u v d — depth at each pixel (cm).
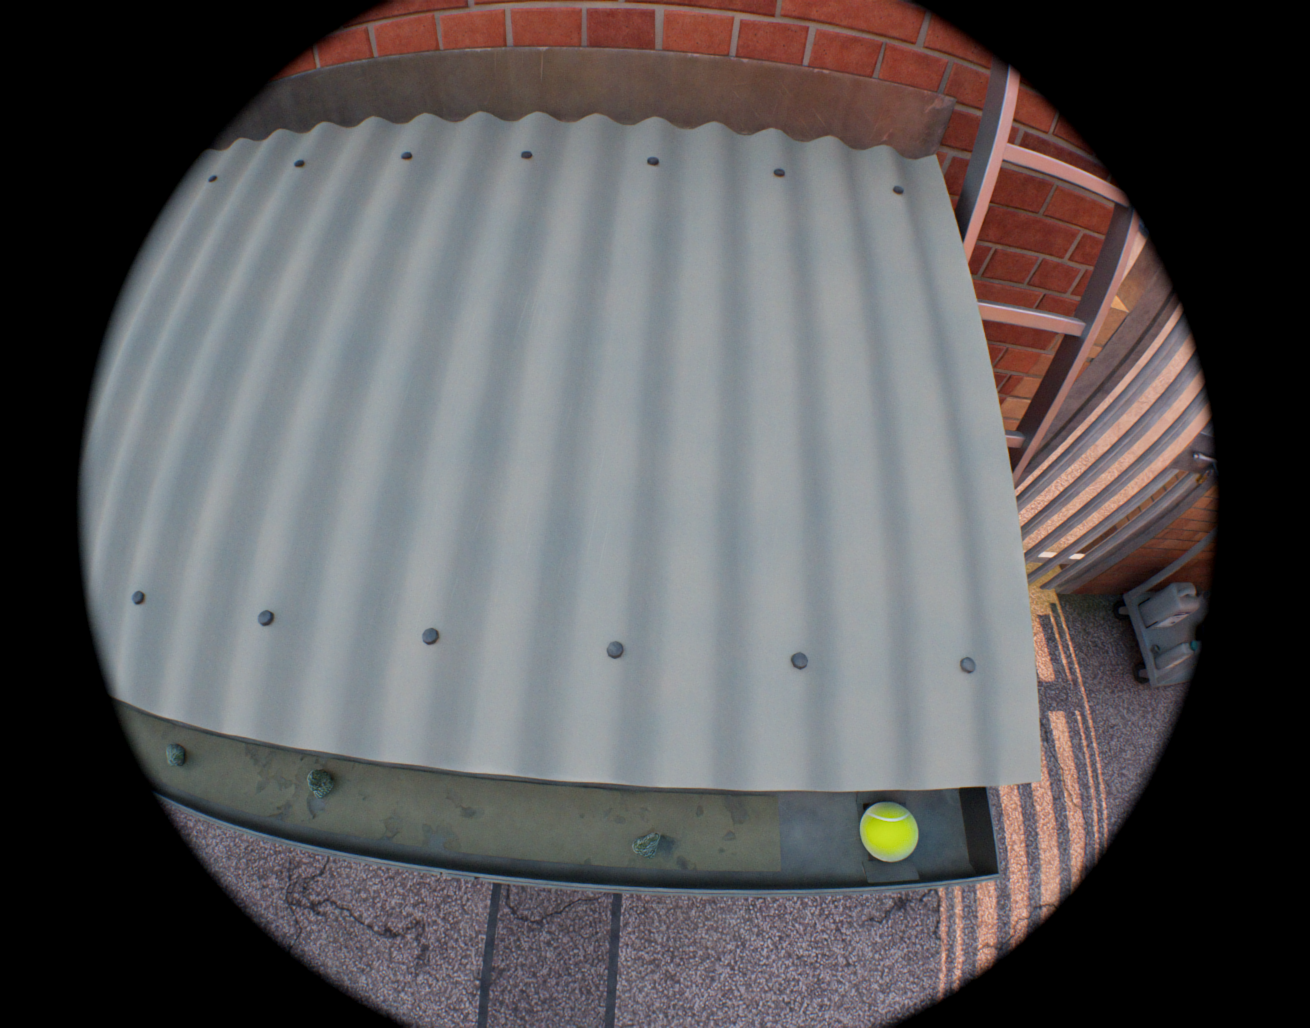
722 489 55.6
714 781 46.9
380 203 66.8
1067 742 176.9
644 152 70.9
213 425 56.9
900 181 71.3
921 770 48.8
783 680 50.1
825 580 54.1
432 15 60.8
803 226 68.8
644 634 51.6
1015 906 143.9
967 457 59.4
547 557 52.8
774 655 51.1
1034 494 150.3
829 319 64.2
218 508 52.7
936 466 57.5
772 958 138.5
